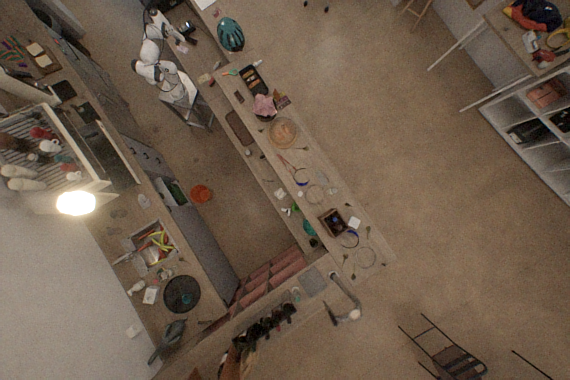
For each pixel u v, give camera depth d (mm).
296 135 1835
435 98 3116
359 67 3158
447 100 3113
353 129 3069
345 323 2817
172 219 2023
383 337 2806
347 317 1184
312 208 1791
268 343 1689
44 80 2140
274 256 2891
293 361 2771
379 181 2999
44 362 1263
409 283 2871
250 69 1902
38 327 1314
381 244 1766
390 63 3164
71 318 1456
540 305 2864
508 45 2355
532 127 2882
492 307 2854
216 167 3005
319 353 2782
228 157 3020
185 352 1732
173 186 2699
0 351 1171
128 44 3164
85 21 3185
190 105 2316
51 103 2070
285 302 1579
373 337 2805
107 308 1675
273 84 1894
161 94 2325
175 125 3059
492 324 2836
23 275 1388
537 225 2955
